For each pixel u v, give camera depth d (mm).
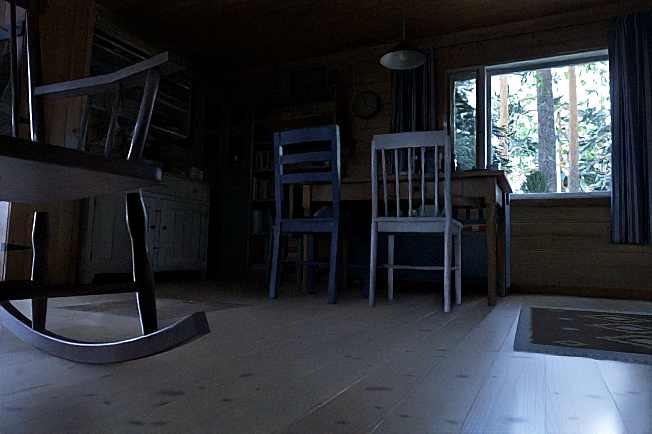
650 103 3261
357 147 4350
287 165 4422
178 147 4140
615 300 3077
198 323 855
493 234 2538
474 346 1377
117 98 1102
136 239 948
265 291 3070
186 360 1112
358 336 1493
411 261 3478
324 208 2732
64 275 2957
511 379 1016
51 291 791
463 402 847
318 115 4249
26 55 2761
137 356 937
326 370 1051
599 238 3436
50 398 810
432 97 4022
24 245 2733
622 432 720
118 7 3744
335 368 1072
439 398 867
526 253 3640
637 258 3323
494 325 1810
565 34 3664
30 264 2763
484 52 3924
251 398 838
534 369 1112
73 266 3016
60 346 1100
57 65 2937
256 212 4461
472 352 1290
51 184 956
